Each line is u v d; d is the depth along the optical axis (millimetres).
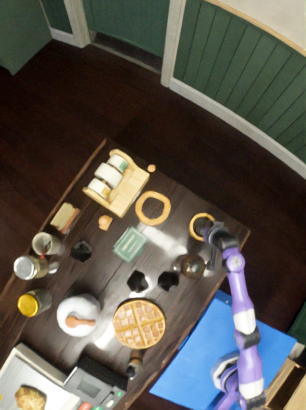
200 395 716
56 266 823
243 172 1893
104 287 818
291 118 1464
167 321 805
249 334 523
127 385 750
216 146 1922
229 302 1692
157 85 2008
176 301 819
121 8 1498
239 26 1073
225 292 1718
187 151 1903
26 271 695
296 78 1151
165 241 856
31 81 1984
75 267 826
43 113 1921
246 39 1130
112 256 839
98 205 869
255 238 1800
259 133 1829
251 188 1871
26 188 1797
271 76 1267
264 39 1056
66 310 650
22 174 1816
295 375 1483
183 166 1878
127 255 824
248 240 1795
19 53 1861
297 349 1537
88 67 2025
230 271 573
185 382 726
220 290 1720
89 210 864
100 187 772
